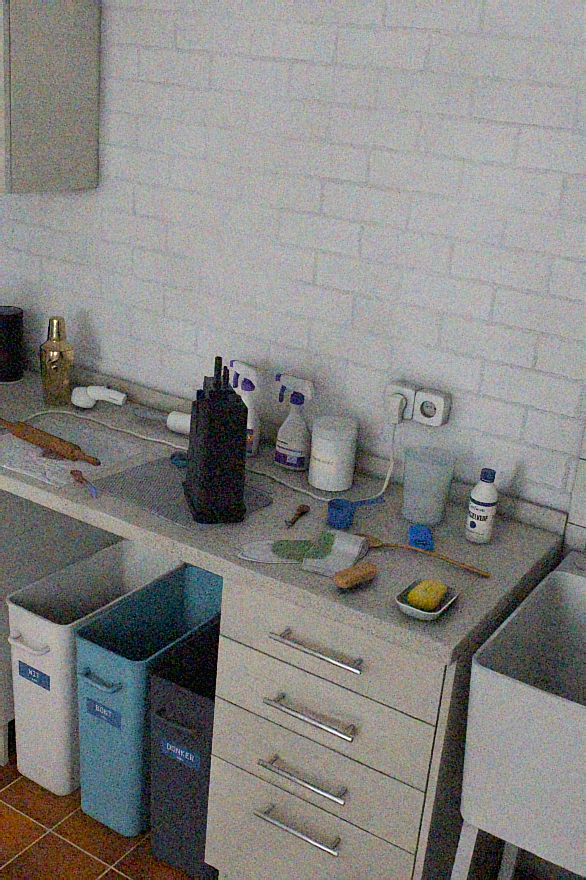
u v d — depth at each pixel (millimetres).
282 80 2343
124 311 2778
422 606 1846
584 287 2091
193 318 2657
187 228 2594
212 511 2128
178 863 2436
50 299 2917
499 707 1772
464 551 2122
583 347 2124
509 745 1785
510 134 2094
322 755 2028
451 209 2203
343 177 2322
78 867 2427
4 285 3004
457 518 2275
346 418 2388
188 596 2809
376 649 1891
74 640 2489
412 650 1811
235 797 2193
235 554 2024
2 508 2486
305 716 1974
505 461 2284
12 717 2718
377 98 2230
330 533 2097
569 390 2163
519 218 2128
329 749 2015
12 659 2594
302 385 2390
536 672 2173
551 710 1716
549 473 2235
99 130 2667
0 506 2479
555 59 2008
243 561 1999
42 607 2671
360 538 2088
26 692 2597
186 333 2682
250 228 2492
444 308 2270
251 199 2469
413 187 2237
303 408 2542
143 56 2533
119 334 2809
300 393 2406
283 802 2119
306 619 1962
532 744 1758
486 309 2218
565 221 2078
